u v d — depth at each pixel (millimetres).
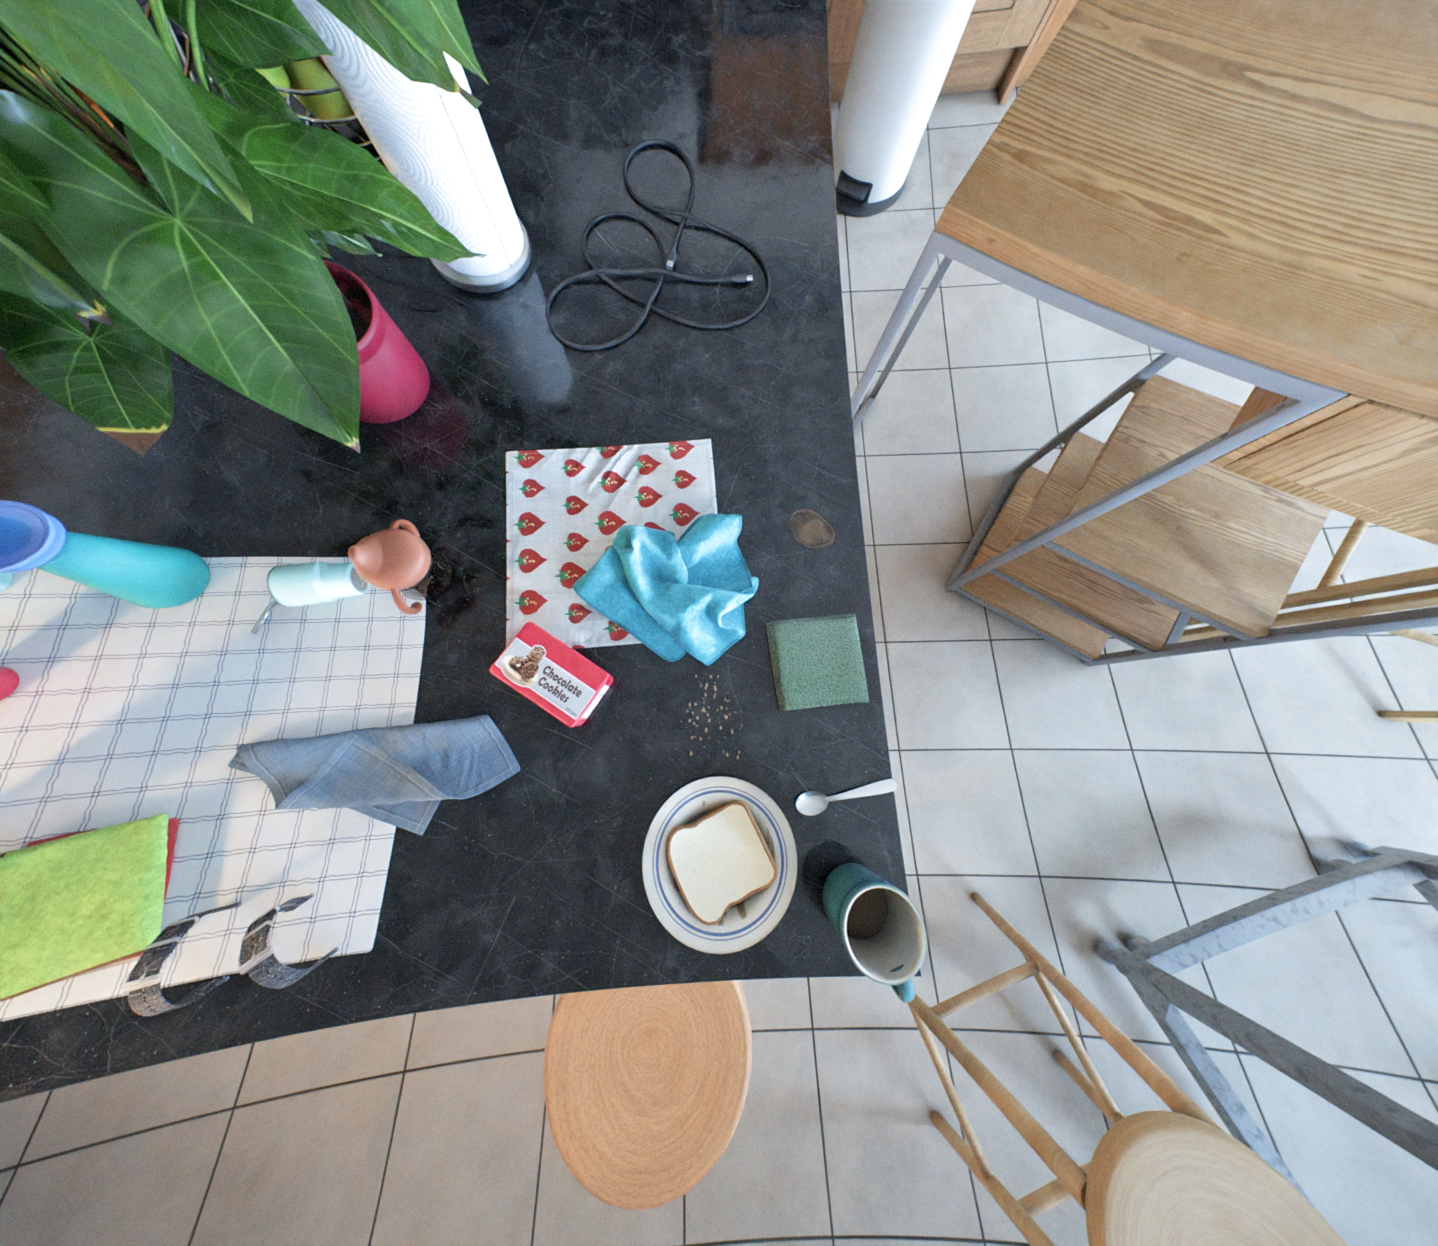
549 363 784
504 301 806
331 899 604
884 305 1936
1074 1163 854
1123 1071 1392
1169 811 1538
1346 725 1616
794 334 811
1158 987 1280
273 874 609
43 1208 1296
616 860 620
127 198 410
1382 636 1682
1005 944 1440
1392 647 1674
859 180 1953
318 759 629
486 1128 1316
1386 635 1684
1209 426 1292
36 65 544
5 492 705
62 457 718
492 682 666
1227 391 1874
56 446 721
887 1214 1309
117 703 649
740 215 860
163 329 419
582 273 813
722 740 658
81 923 584
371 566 600
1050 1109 1367
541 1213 1288
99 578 606
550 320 801
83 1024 581
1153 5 853
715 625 686
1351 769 1587
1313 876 1517
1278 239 767
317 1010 582
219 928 598
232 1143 1311
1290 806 1557
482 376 774
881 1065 1366
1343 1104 1015
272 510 712
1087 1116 1368
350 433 482
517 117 883
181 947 594
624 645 683
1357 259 759
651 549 673
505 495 730
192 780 631
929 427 1821
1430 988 1473
